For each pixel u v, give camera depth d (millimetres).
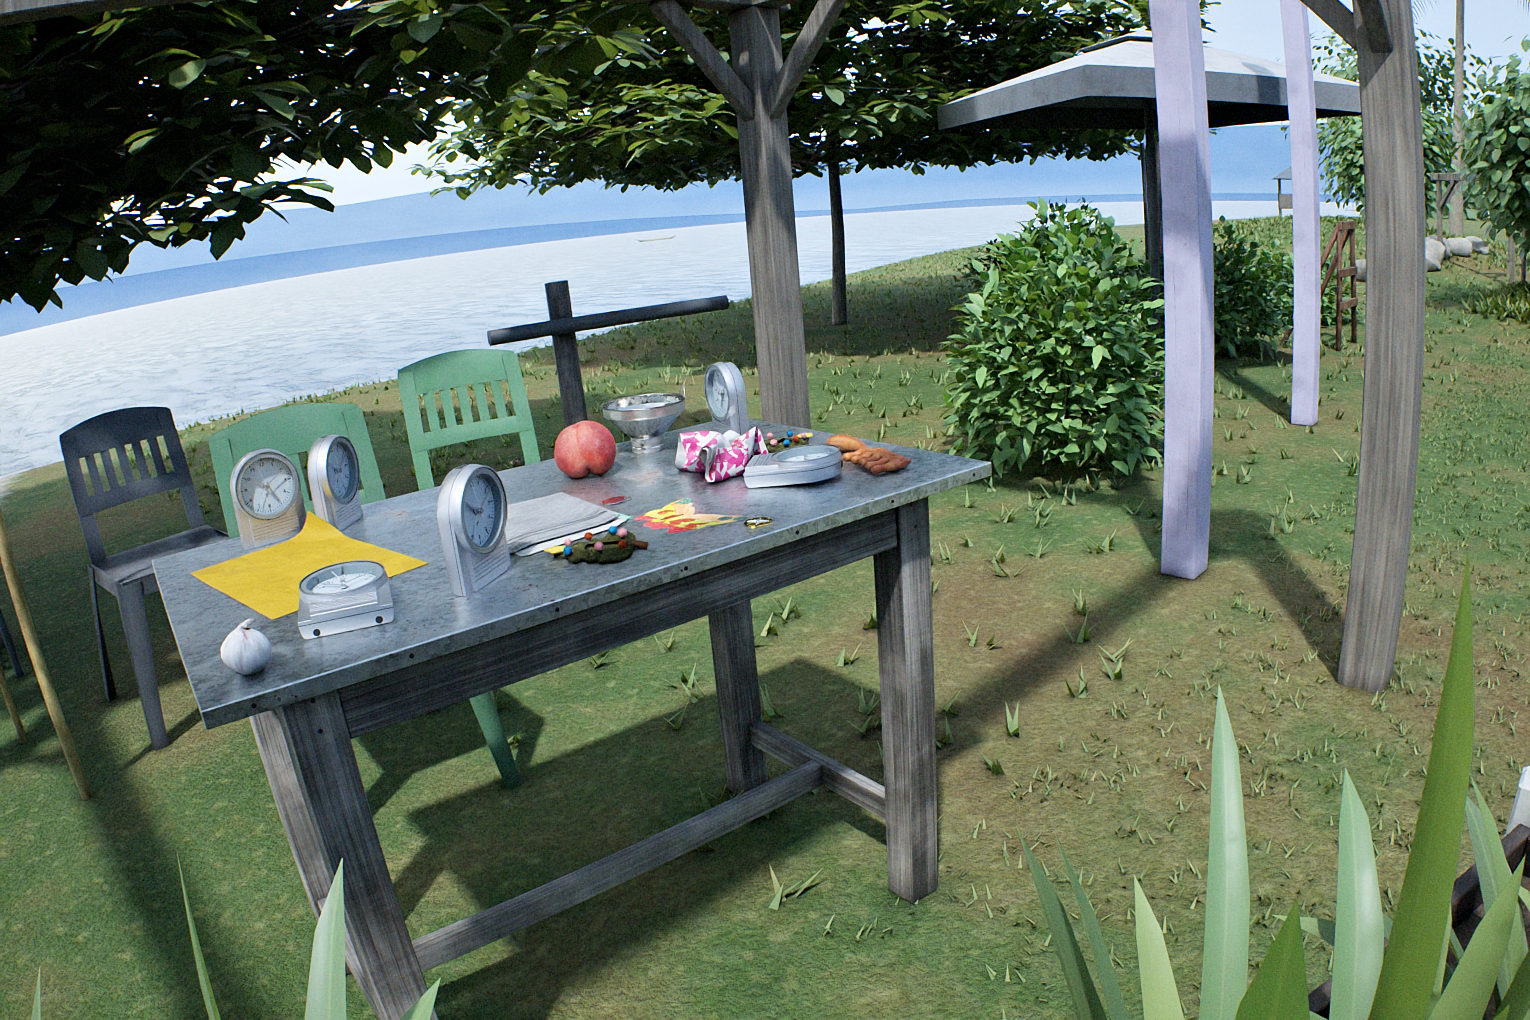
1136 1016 1257
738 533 1184
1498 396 4871
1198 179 2477
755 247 3107
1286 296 7820
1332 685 2091
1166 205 2555
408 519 1363
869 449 1464
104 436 2415
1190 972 1323
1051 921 427
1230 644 2362
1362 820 577
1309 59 4009
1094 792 1825
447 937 1317
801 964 1451
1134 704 2134
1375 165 1759
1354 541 1999
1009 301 4130
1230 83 4500
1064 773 1902
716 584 1211
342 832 951
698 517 1258
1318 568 2769
